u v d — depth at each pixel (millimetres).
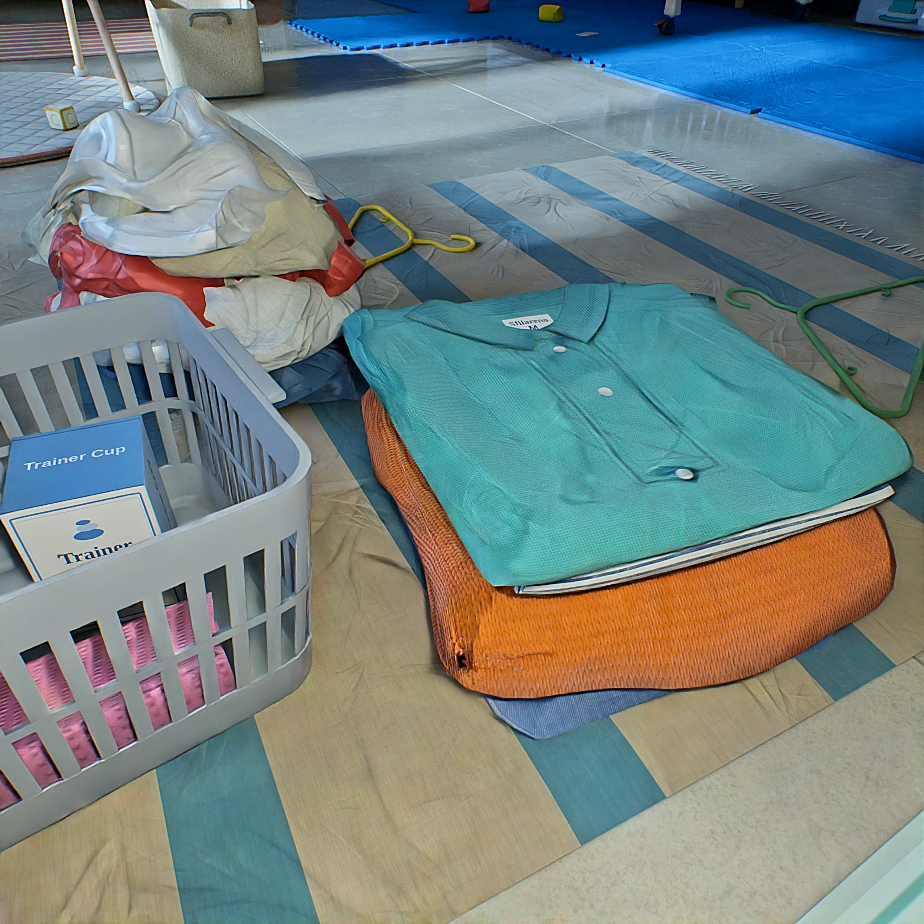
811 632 474
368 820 423
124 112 618
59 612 326
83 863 404
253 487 503
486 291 975
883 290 979
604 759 454
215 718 446
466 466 434
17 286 964
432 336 575
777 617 469
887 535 516
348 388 746
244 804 429
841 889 402
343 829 419
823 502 423
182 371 565
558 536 387
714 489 425
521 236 1129
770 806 438
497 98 1867
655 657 449
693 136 1603
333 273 713
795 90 1911
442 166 1419
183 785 438
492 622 440
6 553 567
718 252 1087
